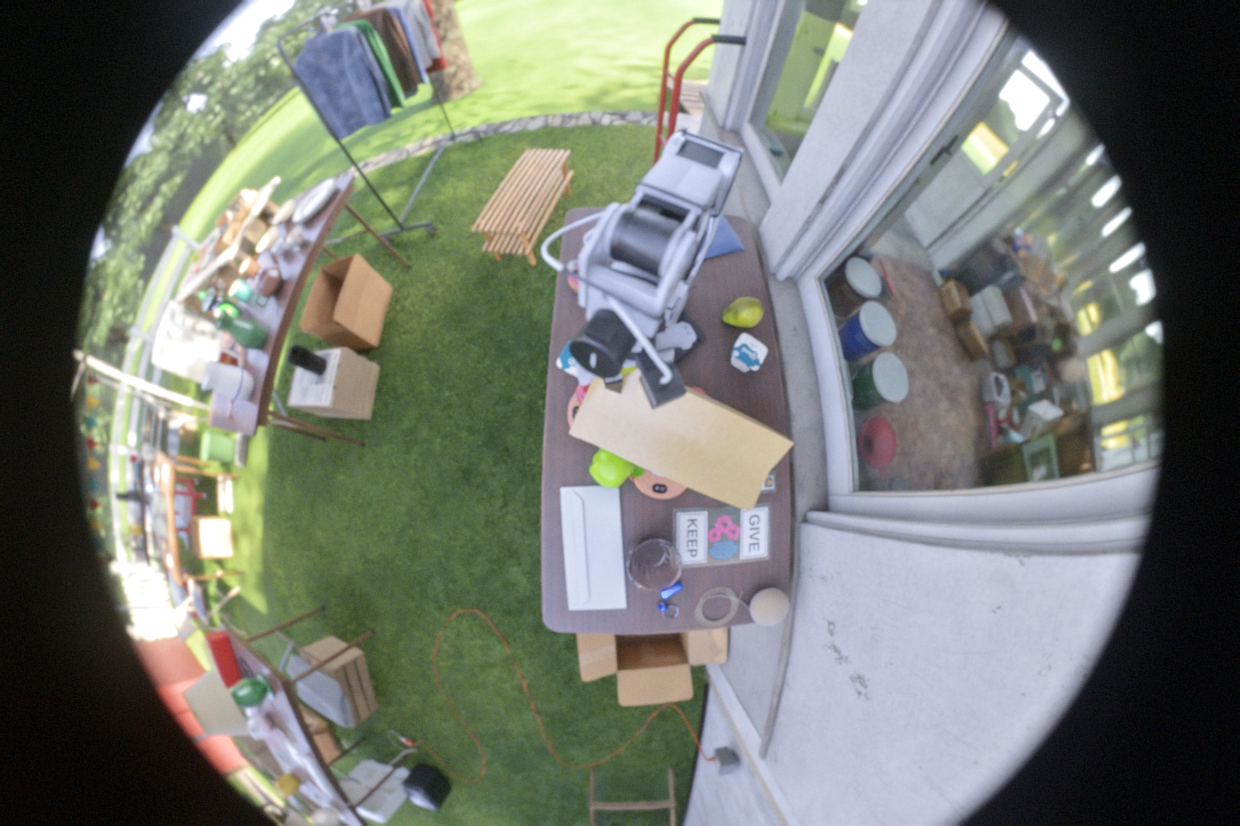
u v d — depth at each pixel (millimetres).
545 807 759
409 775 651
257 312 696
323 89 568
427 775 702
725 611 507
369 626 1050
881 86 202
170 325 682
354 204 1790
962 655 127
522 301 1476
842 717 266
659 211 254
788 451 636
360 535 1187
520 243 1416
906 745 118
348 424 1317
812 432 624
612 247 248
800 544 561
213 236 980
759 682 610
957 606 168
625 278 258
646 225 233
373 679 956
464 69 2738
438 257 1568
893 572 294
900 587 272
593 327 266
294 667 648
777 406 607
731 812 424
